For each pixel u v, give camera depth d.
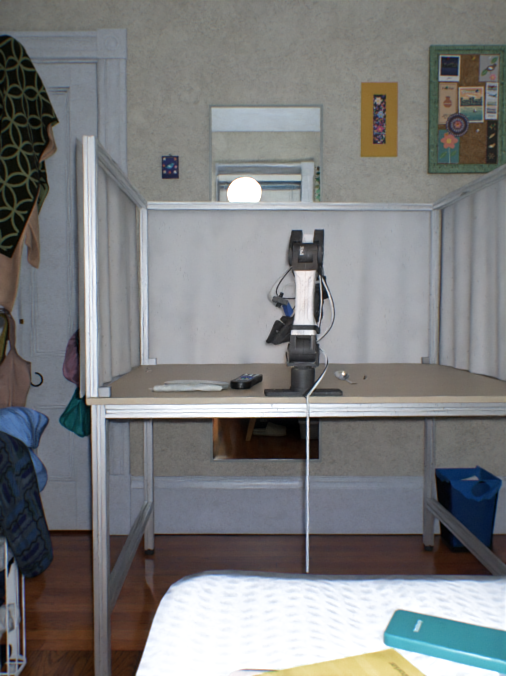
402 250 2.534
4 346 2.465
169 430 2.714
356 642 0.689
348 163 2.658
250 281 2.520
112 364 2.026
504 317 1.925
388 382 1.878
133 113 2.654
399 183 2.661
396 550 2.536
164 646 0.678
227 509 2.709
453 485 2.472
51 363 2.706
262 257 2.523
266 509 2.708
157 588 2.192
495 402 1.587
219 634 0.700
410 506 2.704
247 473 2.720
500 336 1.954
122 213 2.124
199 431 2.713
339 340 2.544
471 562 2.418
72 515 2.736
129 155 2.662
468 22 2.629
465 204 2.263
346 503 2.705
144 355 2.481
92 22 2.638
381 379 1.959
